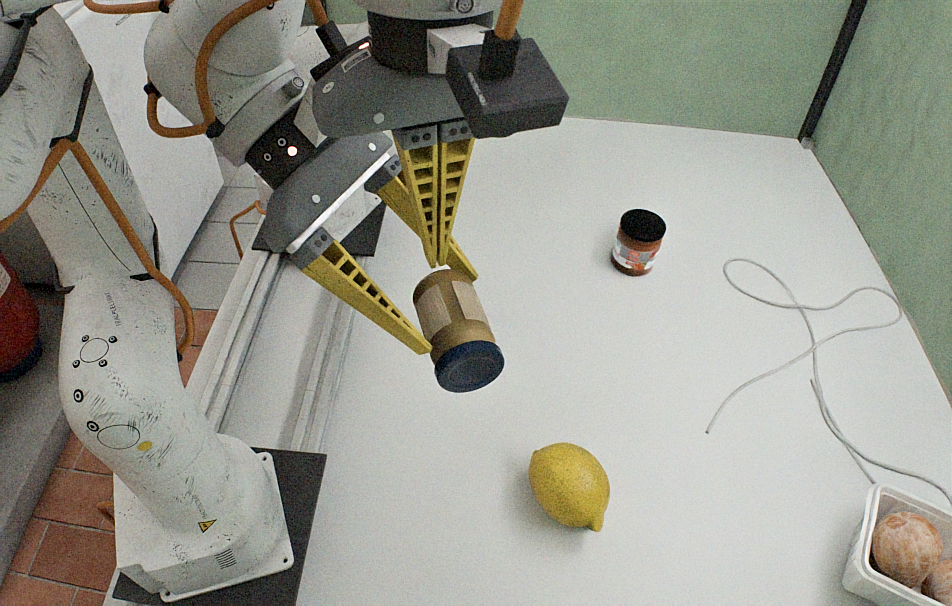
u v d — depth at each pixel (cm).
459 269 47.0
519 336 77.6
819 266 88.8
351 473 63.6
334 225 83.3
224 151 37.5
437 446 66.3
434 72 26.0
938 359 74.5
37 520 124.7
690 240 91.9
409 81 28.0
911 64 81.2
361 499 61.6
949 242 73.5
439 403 70.2
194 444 41.2
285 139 36.8
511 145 108.6
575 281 84.8
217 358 69.9
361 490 62.3
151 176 158.9
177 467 40.3
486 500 62.0
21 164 22.5
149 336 37.5
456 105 29.9
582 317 80.2
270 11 31.6
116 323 36.5
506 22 18.8
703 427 68.6
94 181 31.6
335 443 66.1
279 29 32.5
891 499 54.8
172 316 42.1
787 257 90.0
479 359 40.9
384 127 29.3
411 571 56.5
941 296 75.1
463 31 24.7
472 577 56.3
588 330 78.6
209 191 196.8
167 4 33.0
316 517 60.0
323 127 28.8
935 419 69.1
